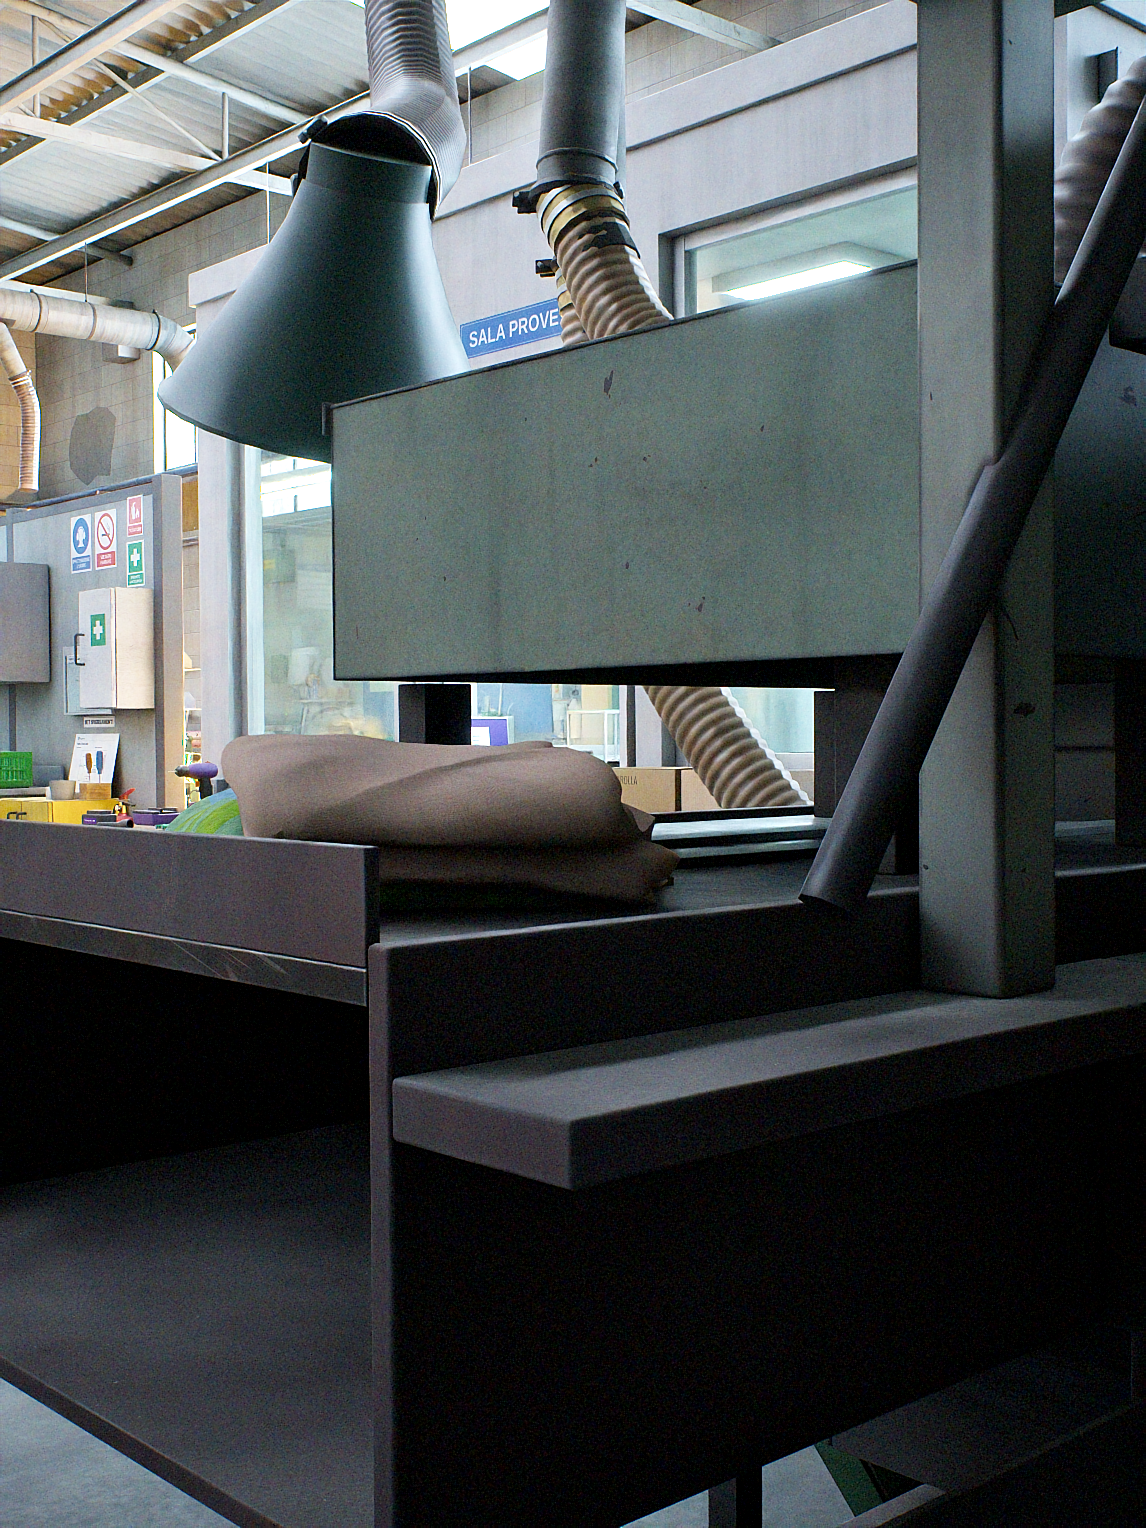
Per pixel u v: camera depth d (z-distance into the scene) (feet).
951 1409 4.858
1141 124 2.351
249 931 1.958
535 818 2.221
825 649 2.772
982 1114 2.452
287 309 4.761
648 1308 2.017
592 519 3.166
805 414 2.793
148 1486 8.485
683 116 15.258
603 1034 1.964
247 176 40.694
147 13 30.457
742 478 2.895
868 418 2.700
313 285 4.755
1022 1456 2.183
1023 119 2.245
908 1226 2.342
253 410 4.724
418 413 3.542
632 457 3.087
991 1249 2.470
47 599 27.479
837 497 2.748
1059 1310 2.588
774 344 2.838
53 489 57.369
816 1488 8.408
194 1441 2.166
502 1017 1.865
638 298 7.971
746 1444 2.131
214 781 21.112
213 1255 2.938
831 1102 1.807
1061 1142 2.586
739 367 2.895
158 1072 3.621
